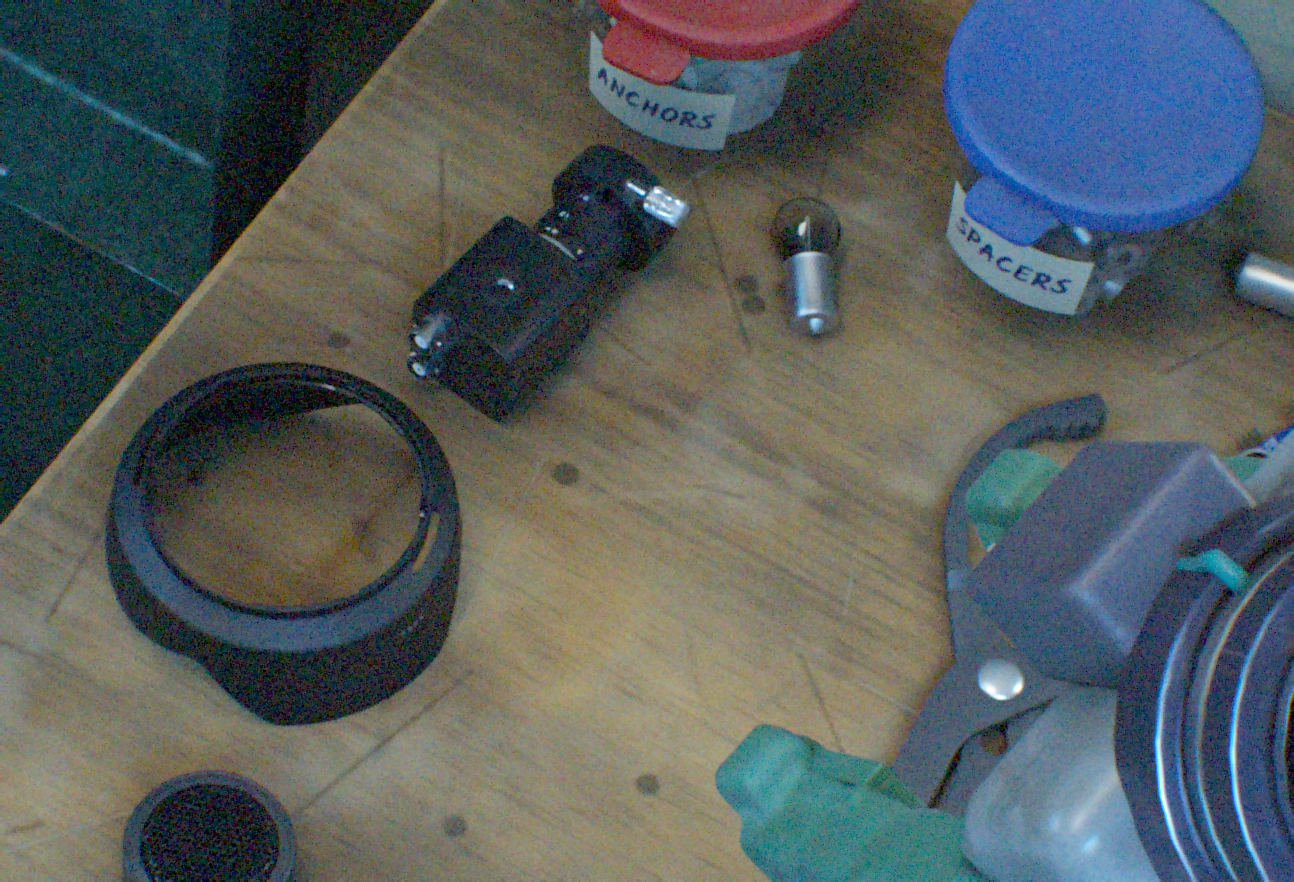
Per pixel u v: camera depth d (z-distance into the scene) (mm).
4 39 1504
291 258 1217
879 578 1174
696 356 1212
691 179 1250
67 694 1124
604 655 1150
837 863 621
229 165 1389
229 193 1404
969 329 1229
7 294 1529
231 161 1389
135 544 1111
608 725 1137
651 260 1213
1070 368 1225
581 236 1192
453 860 1107
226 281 1210
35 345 1548
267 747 1122
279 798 1113
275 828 1083
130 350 1510
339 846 1106
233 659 1104
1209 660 530
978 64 1189
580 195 1202
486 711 1135
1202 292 1246
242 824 1080
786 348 1218
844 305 1229
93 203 1470
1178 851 533
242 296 1207
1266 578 529
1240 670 520
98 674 1129
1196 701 530
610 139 1256
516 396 1181
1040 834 543
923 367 1219
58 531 1154
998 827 554
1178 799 533
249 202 1428
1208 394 1224
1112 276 1227
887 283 1236
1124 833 541
